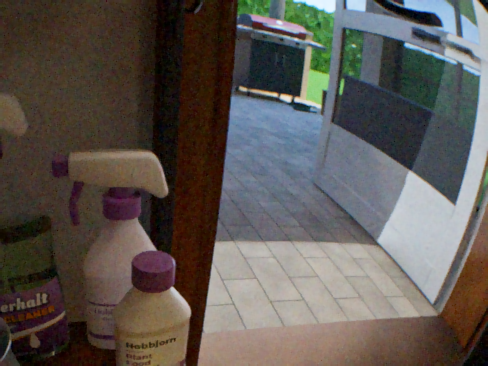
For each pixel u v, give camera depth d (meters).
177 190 0.410
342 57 1.061
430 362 0.857
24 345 0.395
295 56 2.996
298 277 1.065
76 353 0.435
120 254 0.355
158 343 0.330
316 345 0.877
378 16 0.700
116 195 0.319
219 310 0.952
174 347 0.341
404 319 0.970
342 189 1.389
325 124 1.359
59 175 0.298
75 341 0.447
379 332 0.920
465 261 0.840
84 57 0.290
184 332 0.337
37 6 0.229
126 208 0.323
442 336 0.929
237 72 3.426
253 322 0.928
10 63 0.276
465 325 0.888
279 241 1.196
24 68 0.285
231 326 0.915
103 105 0.336
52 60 0.285
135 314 0.310
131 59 0.300
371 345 0.886
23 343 0.392
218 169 0.400
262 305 0.972
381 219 1.195
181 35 0.243
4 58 0.269
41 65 0.287
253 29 2.766
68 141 0.360
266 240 1.194
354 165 1.273
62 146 0.363
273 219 1.302
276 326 0.922
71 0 0.232
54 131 0.348
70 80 0.307
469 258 0.820
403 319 0.969
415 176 0.949
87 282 0.382
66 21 0.252
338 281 1.068
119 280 0.372
